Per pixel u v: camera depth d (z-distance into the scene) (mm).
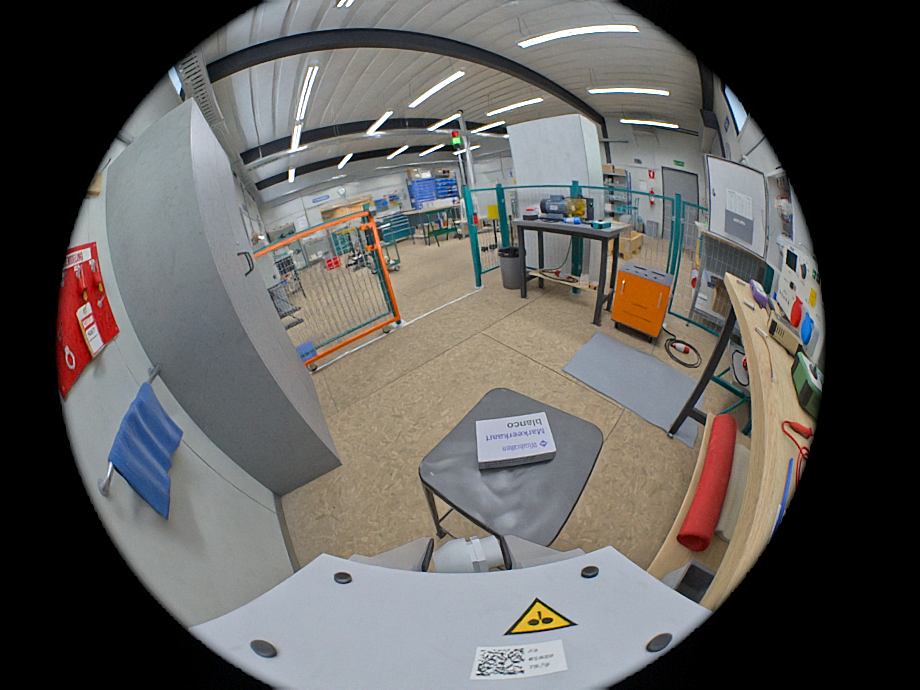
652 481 651
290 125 2689
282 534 683
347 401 1496
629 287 1317
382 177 7469
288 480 913
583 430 377
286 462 879
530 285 2513
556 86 2393
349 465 1083
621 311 1453
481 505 312
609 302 1775
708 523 208
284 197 5842
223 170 638
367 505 889
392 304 2133
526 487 320
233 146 1445
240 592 210
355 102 2753
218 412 623
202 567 165
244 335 627
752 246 379
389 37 984
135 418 201
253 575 326
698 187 2454
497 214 2436
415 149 7486
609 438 920
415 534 759
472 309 2254
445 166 8600
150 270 316
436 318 2229
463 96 3353
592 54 952
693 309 1278
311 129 3268
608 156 4242
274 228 5909
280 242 1329
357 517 837
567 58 1306
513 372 1460
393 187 7887
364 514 850
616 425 963
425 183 8074
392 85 2437
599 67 1240
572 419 404
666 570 218
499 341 1758
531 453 341
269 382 734
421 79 2384
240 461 726
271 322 1090
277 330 1172
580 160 1497
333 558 57
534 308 2076
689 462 611
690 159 2173
